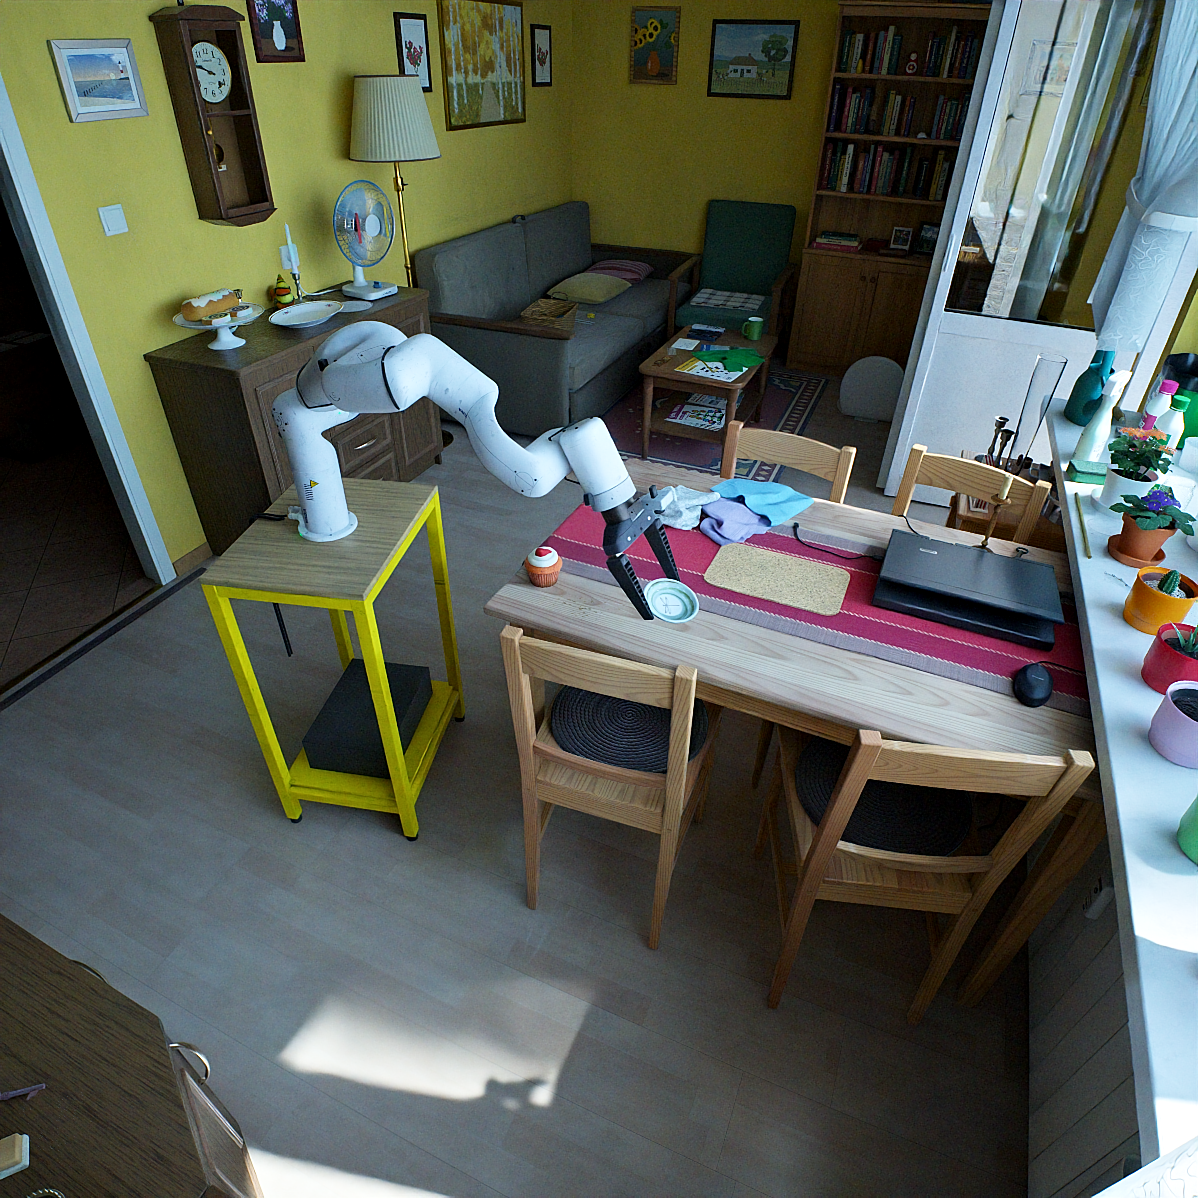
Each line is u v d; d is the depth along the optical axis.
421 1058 1.474
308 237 3.012
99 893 1.752
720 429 3.557
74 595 2.735
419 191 3.567
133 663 2.431
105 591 2.757
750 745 2.170
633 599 1.204
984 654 1.347
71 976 1.089
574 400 3.631
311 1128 1.365
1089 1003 1.184
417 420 3.324
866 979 1.610
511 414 3.744
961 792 1.445
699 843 1.898
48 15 1.921
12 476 3.523
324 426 1.475
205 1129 1.024
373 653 1.514
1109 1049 1.072
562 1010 1.556
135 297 2.399
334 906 1.743
